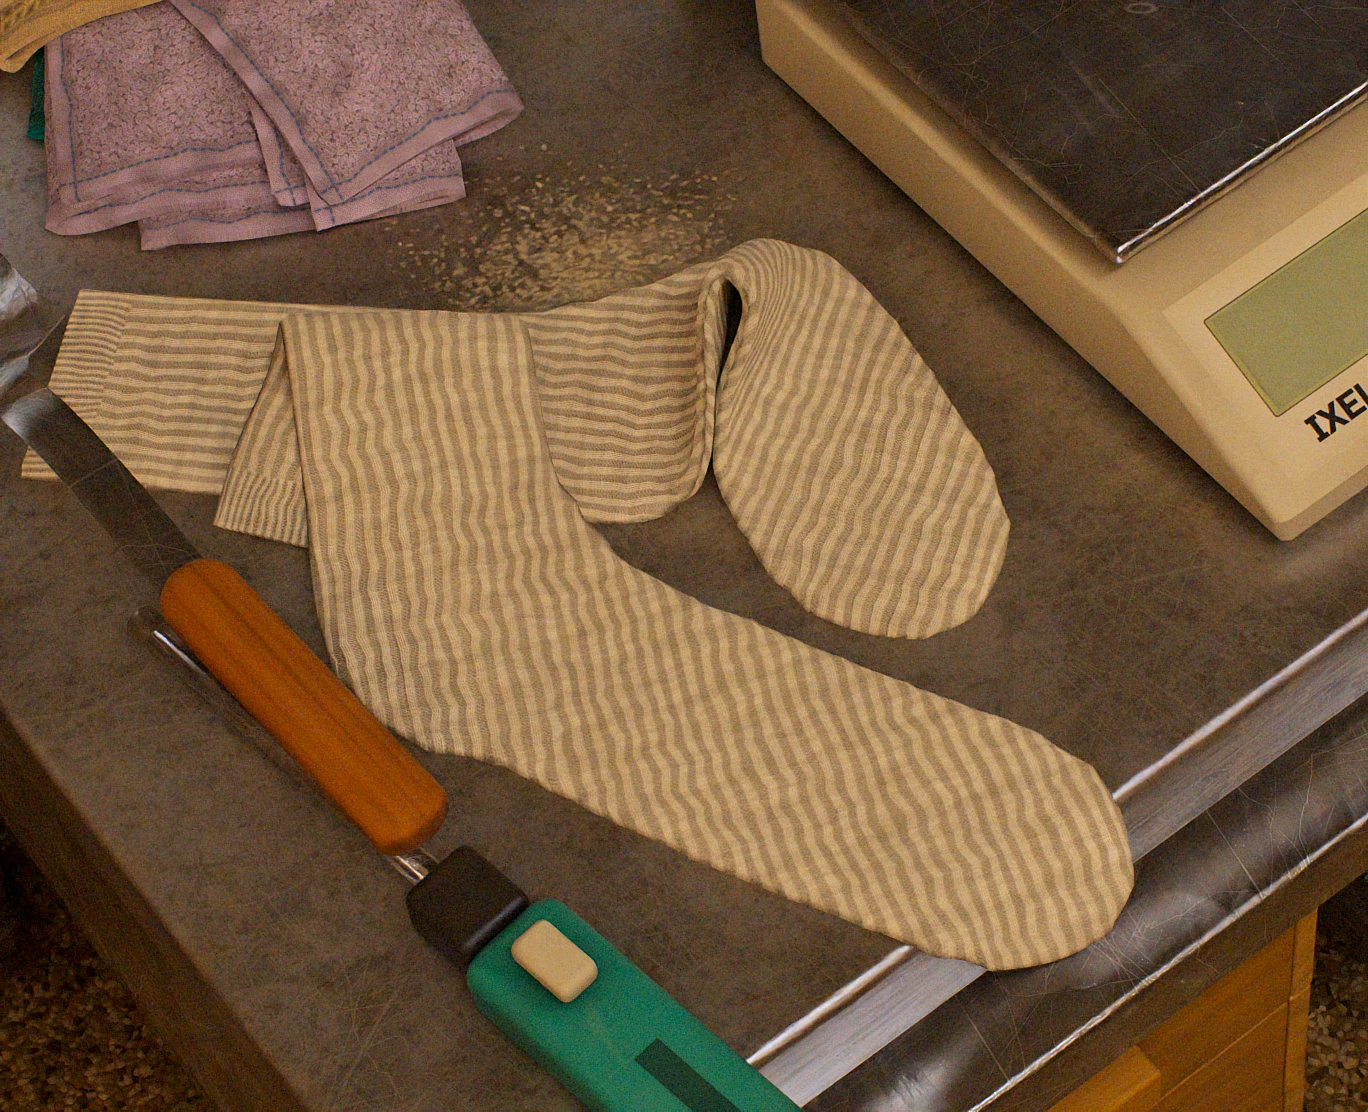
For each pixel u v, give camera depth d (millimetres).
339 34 1114
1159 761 983
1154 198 1014
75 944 1928
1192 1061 1438
